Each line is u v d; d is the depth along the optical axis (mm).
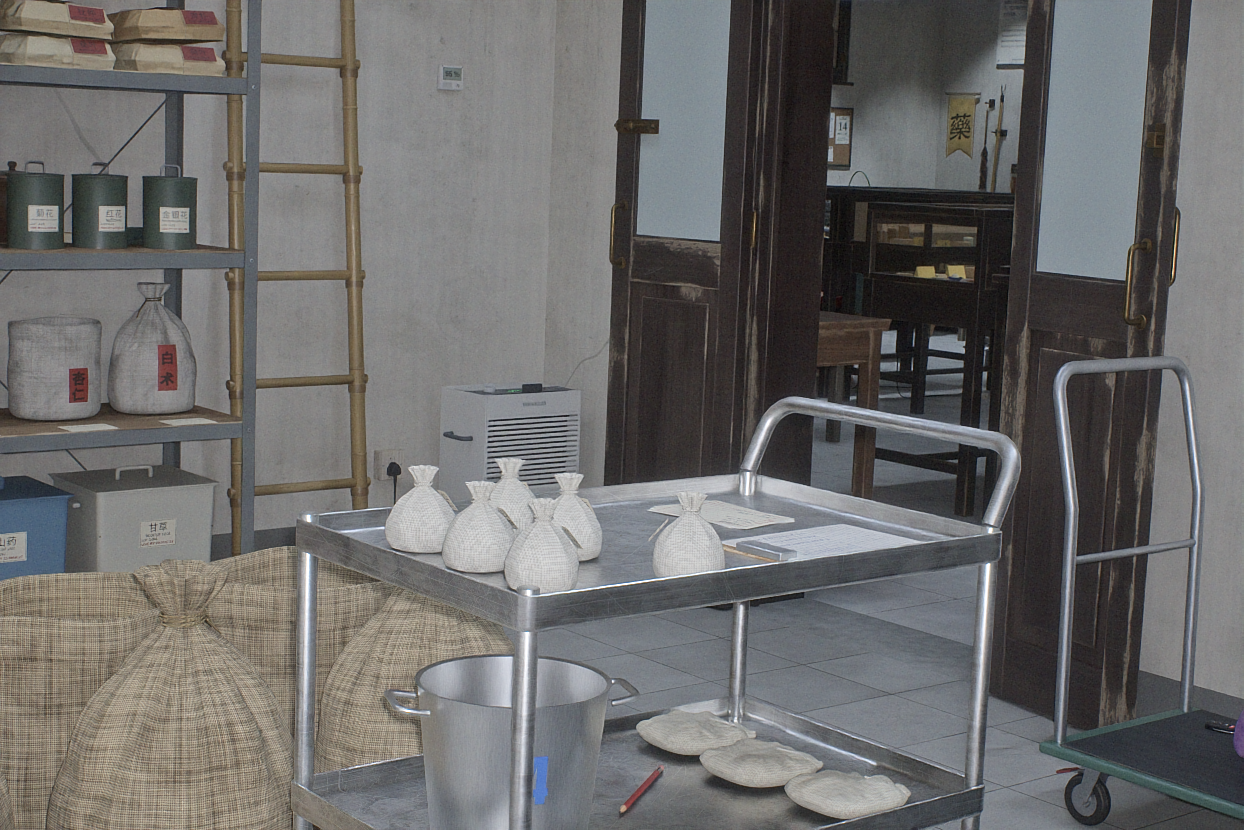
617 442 5541
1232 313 4110
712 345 5297
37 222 4593
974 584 5808
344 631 3088
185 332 4991
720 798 2268
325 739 2817
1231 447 4129
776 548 2153
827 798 2196
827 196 10006
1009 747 4204
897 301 7092
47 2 4551
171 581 2574
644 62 5383
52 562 4747
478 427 5569
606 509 2409
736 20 5140
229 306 5226
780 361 5343
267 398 5443
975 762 2268
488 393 5590
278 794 2617
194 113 5193
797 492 2502
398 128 5590
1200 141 4148
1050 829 3696
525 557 1930
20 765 2813
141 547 4887
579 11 5789
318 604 3052
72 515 4929
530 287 5954
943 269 9593
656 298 5413
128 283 5141
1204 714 3955
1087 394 4284
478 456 5577
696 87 5265
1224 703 4177
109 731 2539
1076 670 4332
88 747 2538
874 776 2262
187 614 2613
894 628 5203
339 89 5454
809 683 4648
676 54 5304
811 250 5360
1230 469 4134
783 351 5345
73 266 4568
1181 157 4187
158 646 2589
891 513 2375
